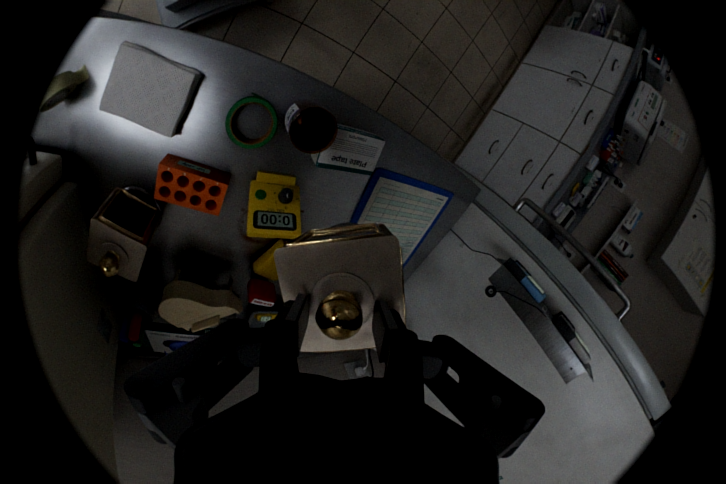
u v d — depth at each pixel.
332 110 0.258
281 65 0.194
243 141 0.224
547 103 0.935
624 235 0.861
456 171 0.429
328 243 0.130
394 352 0.072
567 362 0.305
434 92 1.166
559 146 0.896
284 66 0.196
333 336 0.107
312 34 0.730
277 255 0.131
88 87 0.081
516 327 0.426
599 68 0.601
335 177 0.332
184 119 0.182
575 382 0.275
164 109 0.149
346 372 0.649
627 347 0.205
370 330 0.141
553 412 0.287
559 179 0.901
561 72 0.822
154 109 0.142
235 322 0.079
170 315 0.264
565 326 0.285
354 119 0.278
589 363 0.265
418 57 0.973
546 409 0.303
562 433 0.246
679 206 0.478
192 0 0.324
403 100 1.143
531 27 0.925
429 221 0.502
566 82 0.808
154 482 0.125
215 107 0.192
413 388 0.054
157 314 0.313
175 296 0.250
